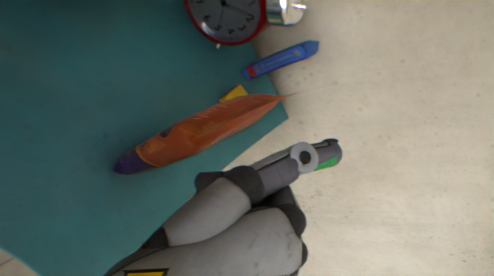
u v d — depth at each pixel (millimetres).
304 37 354
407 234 530
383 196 502
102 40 226
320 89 414
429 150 389
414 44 285
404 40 288
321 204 602
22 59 192
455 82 291
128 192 277
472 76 274
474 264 479
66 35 208
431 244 512
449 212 442
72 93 213
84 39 216
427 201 455
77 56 213
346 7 291
